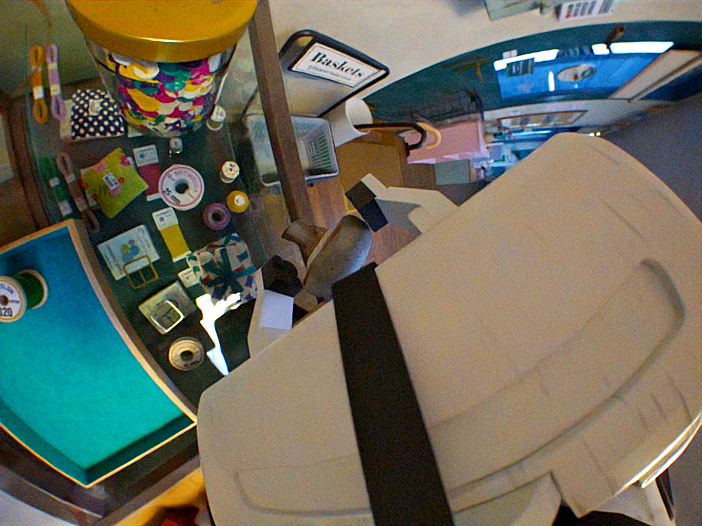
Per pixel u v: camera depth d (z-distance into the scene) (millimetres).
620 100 490
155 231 369
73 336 71
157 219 363
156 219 361
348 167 1412
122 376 103
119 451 85
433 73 675
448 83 771
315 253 81
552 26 242
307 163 990
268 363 53
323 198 1303
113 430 86
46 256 53
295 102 794
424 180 2446
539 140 2822
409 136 1880
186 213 423
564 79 528
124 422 97
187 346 292
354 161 1446
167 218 383
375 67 465
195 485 160
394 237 2076
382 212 76
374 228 82
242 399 54
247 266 327
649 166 628
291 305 93
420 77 714
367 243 81
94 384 81
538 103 884
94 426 72
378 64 448
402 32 402
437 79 732
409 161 2032
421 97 975
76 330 73
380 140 1642
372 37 422
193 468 155
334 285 51
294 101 781
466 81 737
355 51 373
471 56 511
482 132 1523
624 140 881
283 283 83
